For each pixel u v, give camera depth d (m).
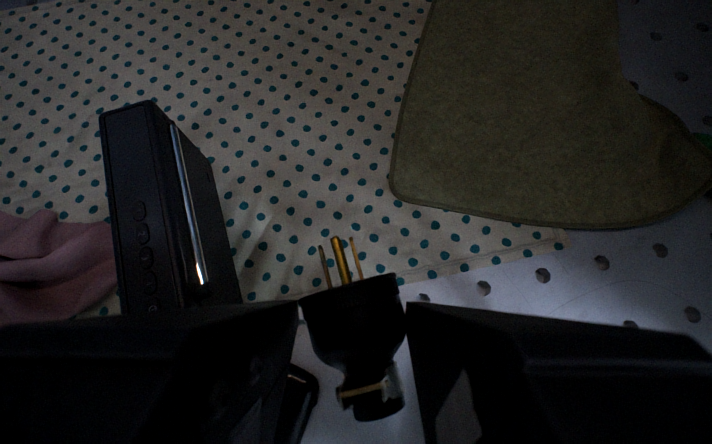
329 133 0.319
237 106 0.331
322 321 0.117
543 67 0.327
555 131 0.305
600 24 0.326
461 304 0.267
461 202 0.290
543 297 0.267
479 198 0.291
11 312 0.240
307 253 0.283
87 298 0.261
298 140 0.317
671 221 0.283
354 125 0.320
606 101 0.284
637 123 0.278
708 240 0.277
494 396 0.050
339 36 0.355
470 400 0.059
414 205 0.293
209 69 0.347
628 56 0.336
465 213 0.288
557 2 0.356
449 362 0.074
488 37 0.345
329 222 0.291
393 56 0.344
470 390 0.059
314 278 0.276
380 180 0.302
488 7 0.359
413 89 0.328
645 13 0.353
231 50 0.354
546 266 0.274
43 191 0.309
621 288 0.267
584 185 0.292
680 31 0.344
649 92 0.322
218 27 0.364
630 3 0.357
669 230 0.280
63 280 0.280
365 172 0.305
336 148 0.313
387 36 0.353
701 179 0.259
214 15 0.370
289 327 0.117
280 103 0.331
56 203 0.305
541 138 0.304
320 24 0.361
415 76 0.333
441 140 0.310
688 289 0.265
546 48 0.334
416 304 0.113
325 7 0.368
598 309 0.263
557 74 0.321
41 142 0.326
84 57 0.357
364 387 0.114
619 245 0.278
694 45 0.338
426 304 0.112
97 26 0.370
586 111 0.296
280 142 0.317
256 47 0.354
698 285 0.266
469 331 0.061
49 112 0.336
